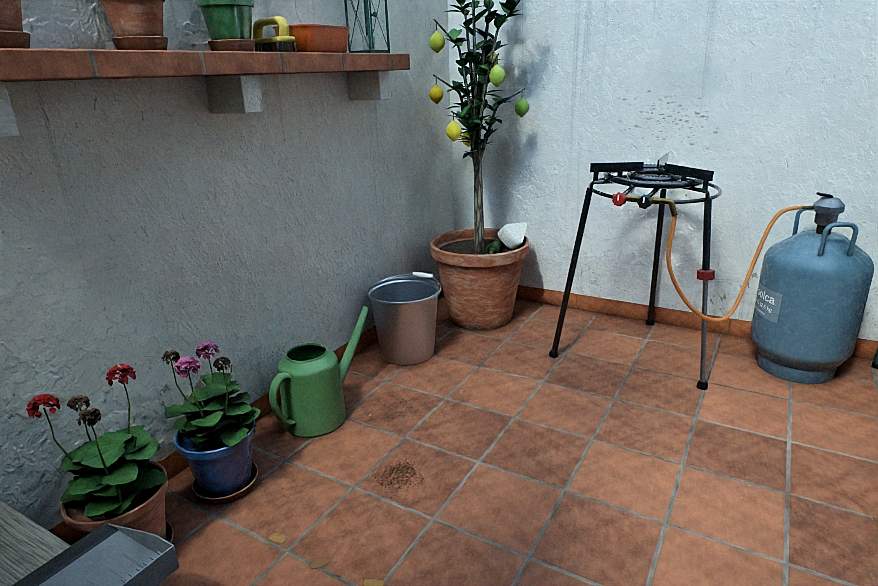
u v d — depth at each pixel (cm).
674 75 201.3
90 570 96.4
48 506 126.1
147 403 143.3
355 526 134.0
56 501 127.4
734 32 188.4
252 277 166.6
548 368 201.3
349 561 124.4
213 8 130.8
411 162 229.1
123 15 113.1
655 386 187.6
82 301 125.6
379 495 143.6
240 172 157.1
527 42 223.2
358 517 136.7
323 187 186.9
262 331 173.3
